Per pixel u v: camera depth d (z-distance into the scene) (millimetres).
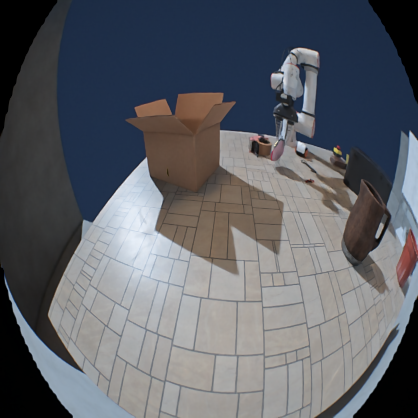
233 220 420
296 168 684
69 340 110
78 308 181
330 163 804
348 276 238
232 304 252
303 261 305
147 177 606
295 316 215
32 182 522
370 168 395
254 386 137
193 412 106
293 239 359
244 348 190
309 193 520
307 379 115
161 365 162
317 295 234
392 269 145
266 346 186
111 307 217
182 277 294
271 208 456
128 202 478
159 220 417
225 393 133
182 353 183
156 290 267
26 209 409
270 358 169
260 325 217
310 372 123
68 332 122
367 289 180
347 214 415
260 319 225
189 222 414
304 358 149
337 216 412
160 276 291
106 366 123
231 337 206
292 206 461
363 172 449
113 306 220
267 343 190
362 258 223
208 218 426
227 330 216
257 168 660
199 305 251
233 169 647
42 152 662
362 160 444
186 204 471
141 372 143
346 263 268
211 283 286
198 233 385
